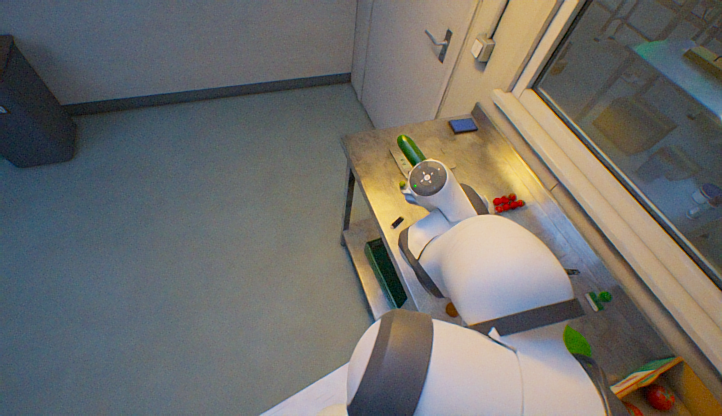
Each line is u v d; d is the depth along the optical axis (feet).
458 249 1.036
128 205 6.416
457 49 4.610
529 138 3.694
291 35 7.708
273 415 2.498
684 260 2.761
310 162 7.606
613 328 3.150
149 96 7.698
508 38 3.789
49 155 6.529
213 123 7.882
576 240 3.531
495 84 4.155
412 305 3.121
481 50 4.052
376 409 0.682
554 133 3.617
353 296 6.000
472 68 4.483
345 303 5.910
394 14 6.131
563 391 0.721
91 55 6.599
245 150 7.552
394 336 0.742
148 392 4.815
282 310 5.701
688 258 2.778
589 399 0.729
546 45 3.449
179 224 6.335
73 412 4.579
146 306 5.453
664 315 2.921
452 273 0.999
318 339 5.517
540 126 3.766
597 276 3.398
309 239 6.518
